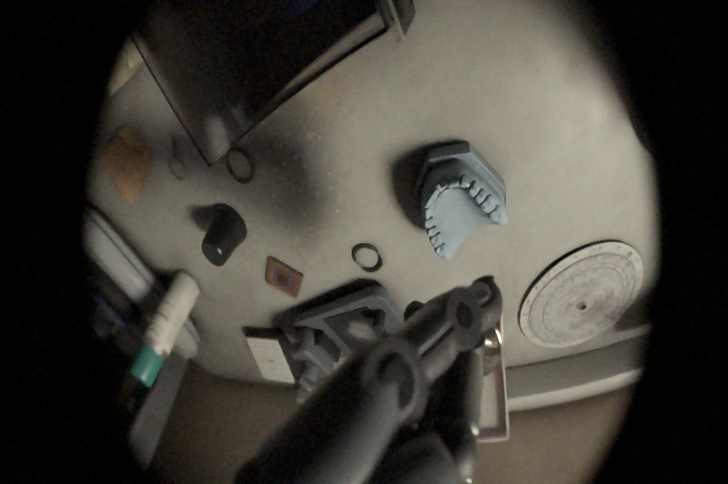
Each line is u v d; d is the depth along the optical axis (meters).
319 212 0.236
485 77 0.145
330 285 0.296
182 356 0.457
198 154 0.221
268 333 0.390
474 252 0.228
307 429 0.059
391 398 0.067
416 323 0.084
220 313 0.411
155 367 0.283
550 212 0.188
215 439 0.553
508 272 0.234
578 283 0.218
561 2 0.108
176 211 0.277
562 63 0.127
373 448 0.059
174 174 0.240
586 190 0.169
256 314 0.379
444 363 0.081
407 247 0.240
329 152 0.198
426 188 0.176
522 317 0.263
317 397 0.067
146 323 0.380
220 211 0.248
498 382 0.293
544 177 0.173
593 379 0.263
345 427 0.059
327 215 0.236
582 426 0.273
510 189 0.185
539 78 0.136
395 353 0.073
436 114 0.166
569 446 0.269
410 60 0.150
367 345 0.079
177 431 0.626
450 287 0.261
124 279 0.327
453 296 0.089
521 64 0.135
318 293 0.310
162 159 0.233
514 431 0.321
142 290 0.349
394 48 0.147
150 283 0.364
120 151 0.205
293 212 0.242
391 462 0.059
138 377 0.259
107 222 0.318
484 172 0.170
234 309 0.388
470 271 0.243
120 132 0.206
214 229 0.236
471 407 0.078
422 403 0.071
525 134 0.159
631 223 0.171
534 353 0.307
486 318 0.094
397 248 0.243
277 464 0.053
